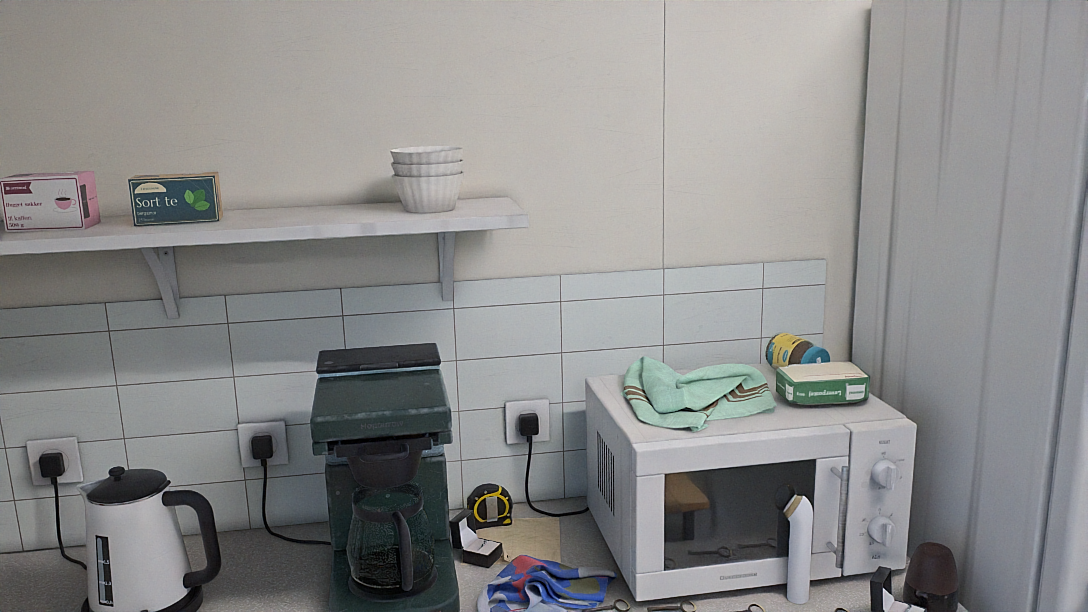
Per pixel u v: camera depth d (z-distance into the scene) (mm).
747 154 1797
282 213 1596
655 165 1771
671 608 1492
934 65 1555
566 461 1875
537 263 1775
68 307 1640
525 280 1773
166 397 1707
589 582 1555
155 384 1698
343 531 1599
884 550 1554
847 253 1882
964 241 1507
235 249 1673
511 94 1693
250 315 1699
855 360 1885
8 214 1457
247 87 1613
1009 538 1442
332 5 1605
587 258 1790
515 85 1691
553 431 1855
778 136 1799
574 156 1740
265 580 1611
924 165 1603
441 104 1676
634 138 1751
